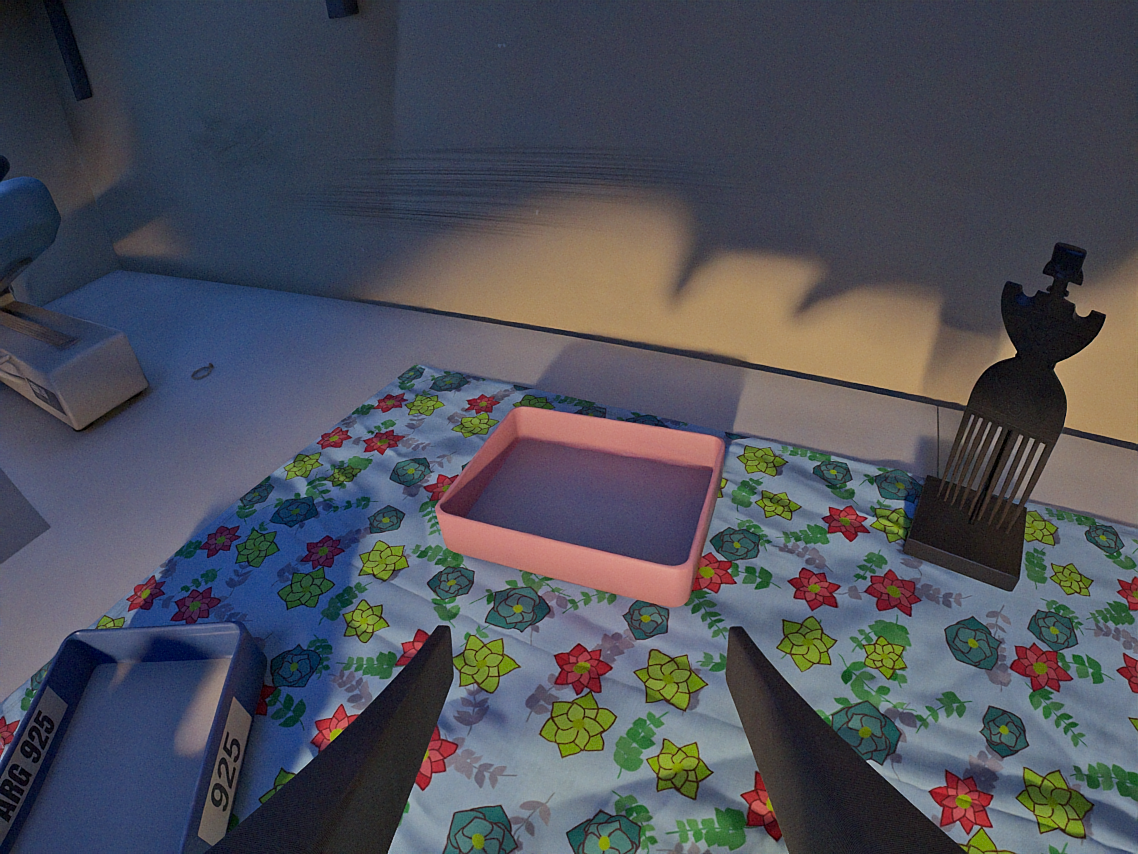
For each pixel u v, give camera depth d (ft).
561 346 1.669
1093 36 0.804
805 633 0.850
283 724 0.793
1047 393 0.735
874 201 1.172
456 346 1.726
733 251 1.394
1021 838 0.558
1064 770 0.610
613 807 0.674
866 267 1.257
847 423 1.268
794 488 1.113
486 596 0.970
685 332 1.582
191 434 1.466
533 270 1.711
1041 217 1.011
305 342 1.855
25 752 0.664
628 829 0.650
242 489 1.259
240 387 1.651
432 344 1.752
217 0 1.685
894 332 1.302
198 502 1.233
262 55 1.732
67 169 2.624
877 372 1.374
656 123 1.310
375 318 1.953
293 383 1.637
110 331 1.557
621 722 0.768
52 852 0.601
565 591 0.964
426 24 1.426
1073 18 0.806
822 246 1.282
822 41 1.049
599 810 0.673
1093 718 0.655
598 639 0.882
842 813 0.244
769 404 1.354
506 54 1.379
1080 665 0.723
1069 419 1.179
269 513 1.179
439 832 0.661
